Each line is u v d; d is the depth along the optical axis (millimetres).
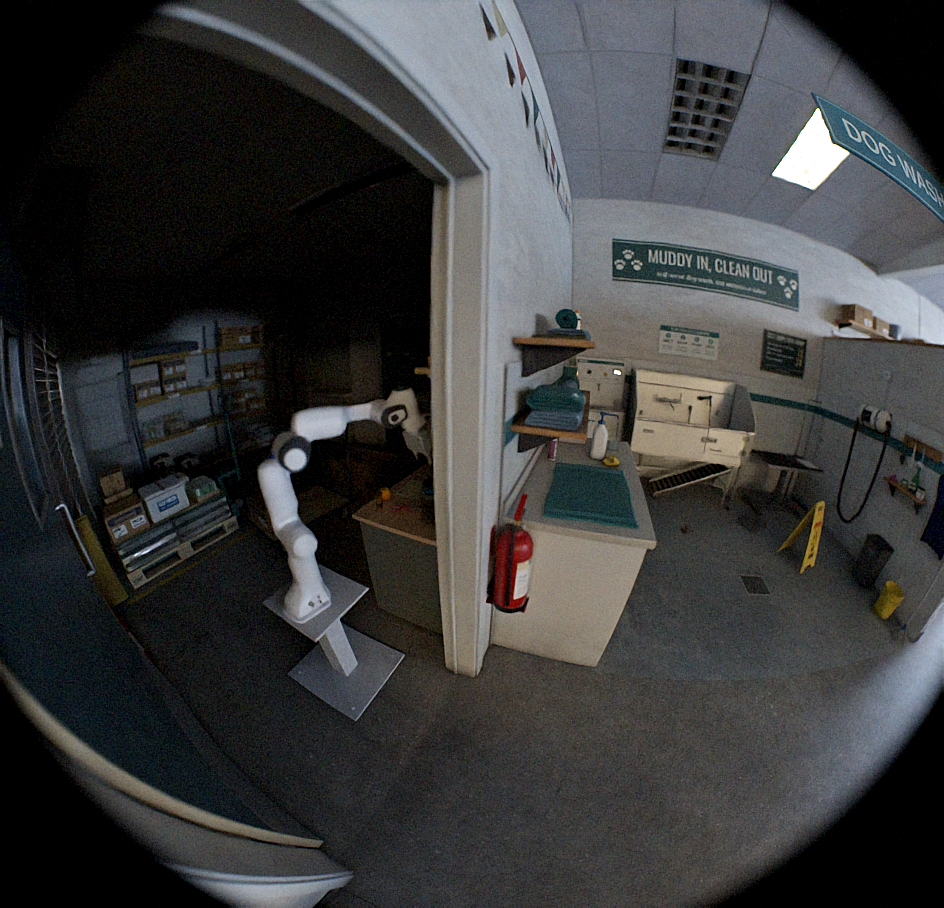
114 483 1347
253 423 4353
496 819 534
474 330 784
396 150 514
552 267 1829
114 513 1162
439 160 575
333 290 4678
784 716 561
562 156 2207
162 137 502
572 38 793
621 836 362
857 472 1523
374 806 549
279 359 4832
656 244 2790
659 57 730
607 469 1639
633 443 2910
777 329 2433
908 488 756
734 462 2504
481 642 1207
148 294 2348
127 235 1160
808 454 2484
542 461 1772
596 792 598
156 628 1016
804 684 656
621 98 1269
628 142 1781
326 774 645
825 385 2171
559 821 497
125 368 2241
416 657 1354
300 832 299
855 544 1350
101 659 231
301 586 969
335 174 1546
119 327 2060
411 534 1317
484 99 557
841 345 1795
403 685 1176
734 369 2820
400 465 3932
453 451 909
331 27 130
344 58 203
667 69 811
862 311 1534
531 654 1382
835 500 1829
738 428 2713
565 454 1887
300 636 1364
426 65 312
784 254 2092
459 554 1016
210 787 212
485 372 824
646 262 2903
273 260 3227
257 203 1661
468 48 402
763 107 677
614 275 3106
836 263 1703
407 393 1128
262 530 2022
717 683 953
